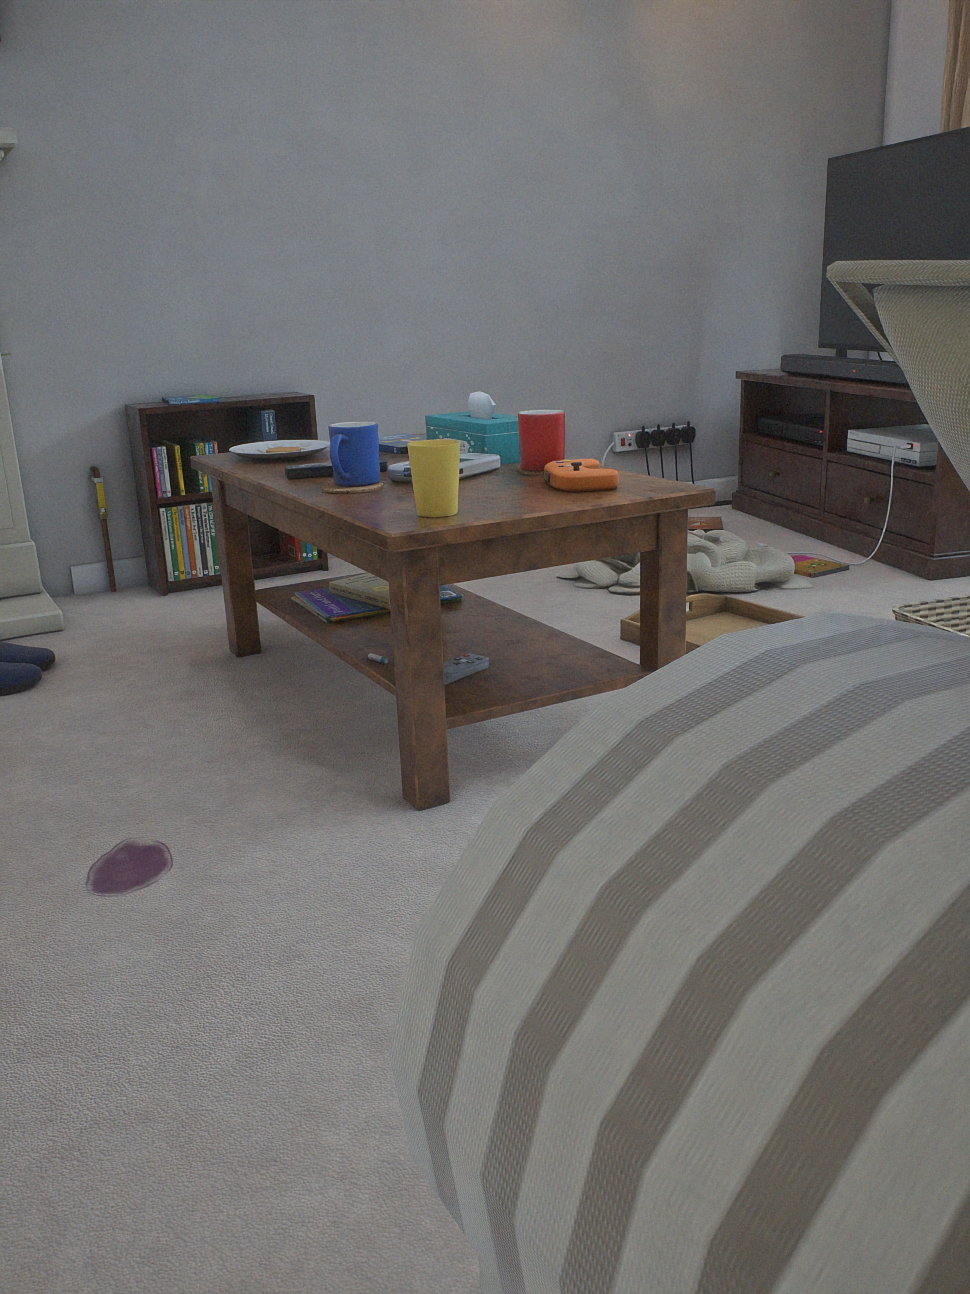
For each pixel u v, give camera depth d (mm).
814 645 313
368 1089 1066
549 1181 239
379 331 3193
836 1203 185
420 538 1493
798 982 212
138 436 2814
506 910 277
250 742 1919
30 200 2686
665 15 3384
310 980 1241
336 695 2131
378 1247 888
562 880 268
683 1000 226
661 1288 207
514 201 3295
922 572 2808
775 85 3639
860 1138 187
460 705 1682
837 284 333
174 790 1740
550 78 3255
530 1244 242
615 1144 222
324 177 3010
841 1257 181
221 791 1730
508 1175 251
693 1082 216
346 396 3193
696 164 3567
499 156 3238
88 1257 889
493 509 1615
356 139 3027
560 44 3244
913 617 1931
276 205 2968
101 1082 1090
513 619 2115
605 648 2351
